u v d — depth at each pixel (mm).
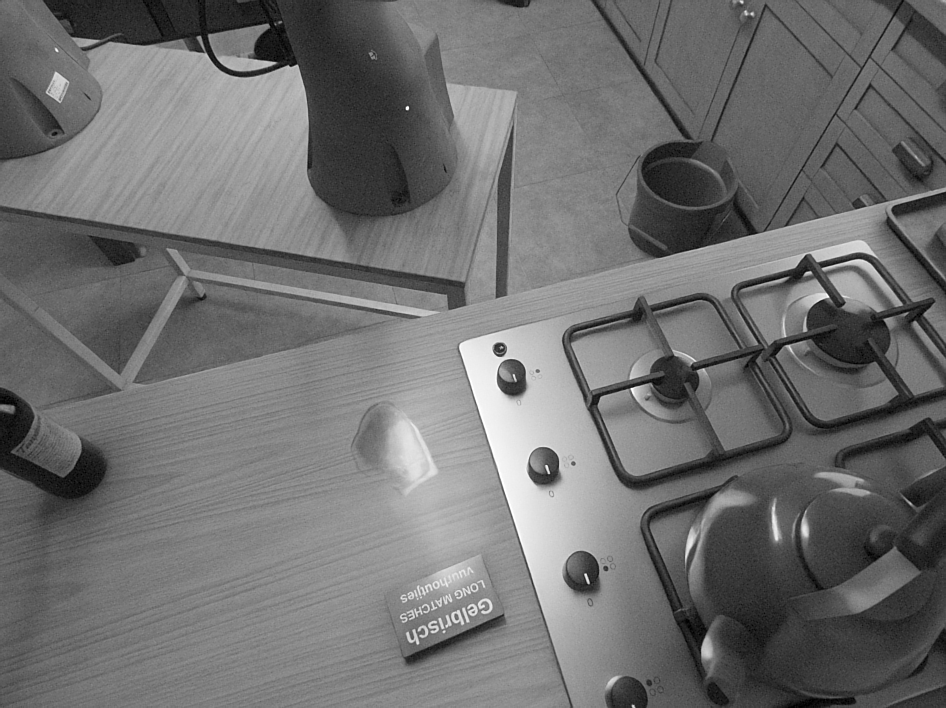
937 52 1189
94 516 658
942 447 632
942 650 571
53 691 574
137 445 699
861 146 1412
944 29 1116
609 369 730
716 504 545
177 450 695
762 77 1687
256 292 1921
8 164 969
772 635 466
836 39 1404
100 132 1004
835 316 731
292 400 724
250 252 886
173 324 1865
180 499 666
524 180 2144
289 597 612
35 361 1808
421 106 821
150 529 650
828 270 798
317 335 1834
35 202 926
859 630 434
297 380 738
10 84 912
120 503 665
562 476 664
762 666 490
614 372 728
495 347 748
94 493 671
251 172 949
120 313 1890
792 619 449
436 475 674
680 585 605
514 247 1992
